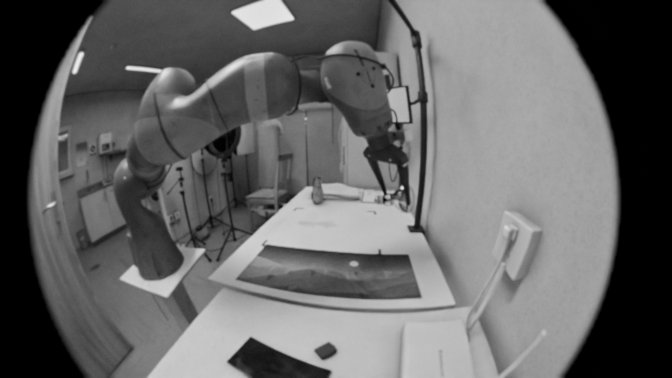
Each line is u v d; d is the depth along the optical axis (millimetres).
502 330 187
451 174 545
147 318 845
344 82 320
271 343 278
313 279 505
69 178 988
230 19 1434
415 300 400
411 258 574
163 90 228
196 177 2418
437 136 651
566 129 82
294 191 3734
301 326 322
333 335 301
